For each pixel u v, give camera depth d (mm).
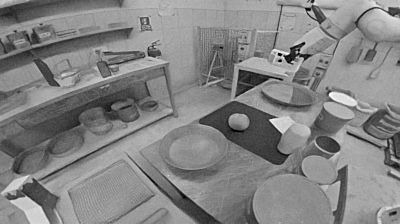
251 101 755
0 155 952
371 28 200
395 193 342
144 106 1846
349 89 1615
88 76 1096
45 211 245
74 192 303
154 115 1704
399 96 1193
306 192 248
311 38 339
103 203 278
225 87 2480
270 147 497
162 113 1736
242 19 2021
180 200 1024
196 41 2120
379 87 1329
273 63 520
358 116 1431
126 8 1215
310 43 349
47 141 1296
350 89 1605
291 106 710
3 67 750
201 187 381
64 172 1150
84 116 1363
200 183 392
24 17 675
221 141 480
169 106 2120
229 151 490
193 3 1670
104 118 1350
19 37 654
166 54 1911
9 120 626
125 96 1838
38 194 237
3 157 982
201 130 527
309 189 252
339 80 1650
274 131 564
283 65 499
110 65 1000
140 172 379
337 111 504
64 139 1333
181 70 2263
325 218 197
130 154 1397
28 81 964
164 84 2190
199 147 505
